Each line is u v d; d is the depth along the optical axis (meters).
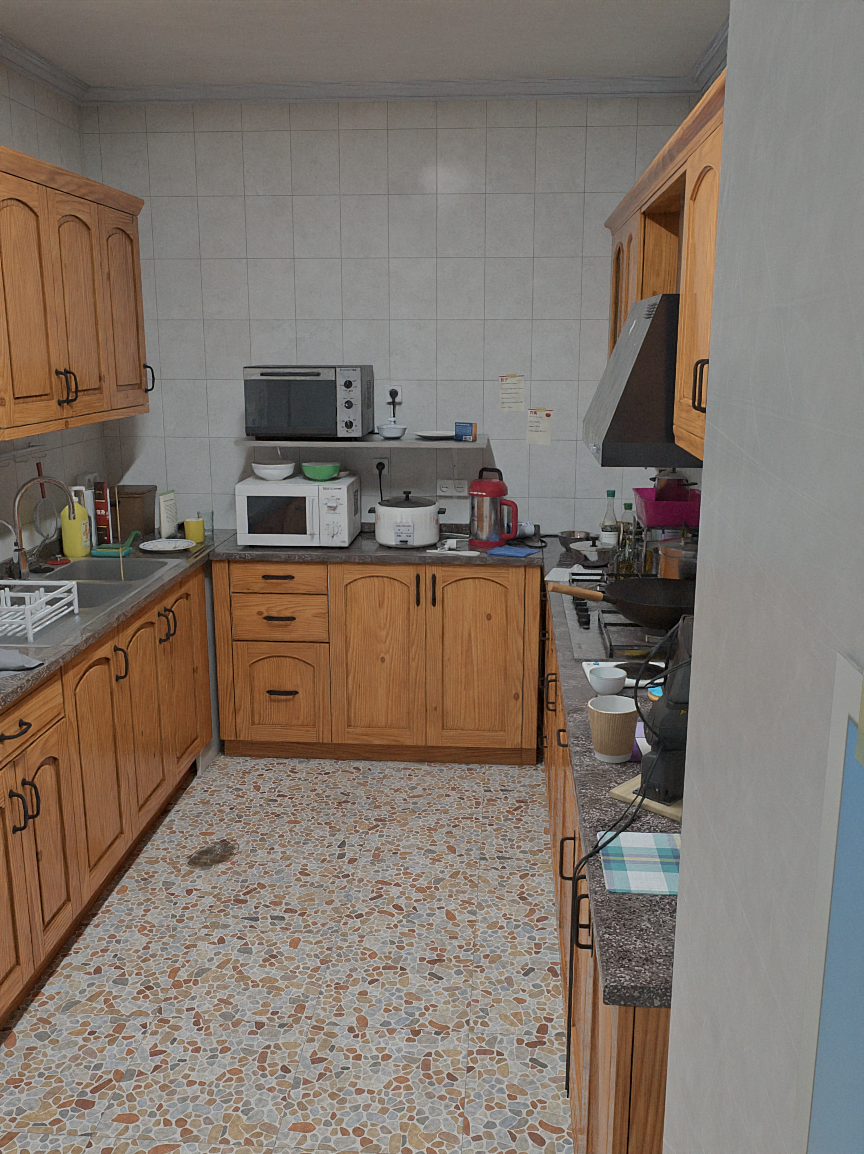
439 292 4.247
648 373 2.564
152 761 3.497
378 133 4.127
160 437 4.470
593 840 1.711
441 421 4.365
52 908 2.739
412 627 4.058
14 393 3.001
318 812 3.799
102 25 3.311
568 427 4.331
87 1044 2.547
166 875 3.351
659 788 1.818
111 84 4.075
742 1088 0.216
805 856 0.174
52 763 2.742
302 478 4.229
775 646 0.196
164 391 4.424
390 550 4.071
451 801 3.890
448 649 4.073
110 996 2.733
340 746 4.263
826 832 0.158
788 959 0.183
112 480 4.529
